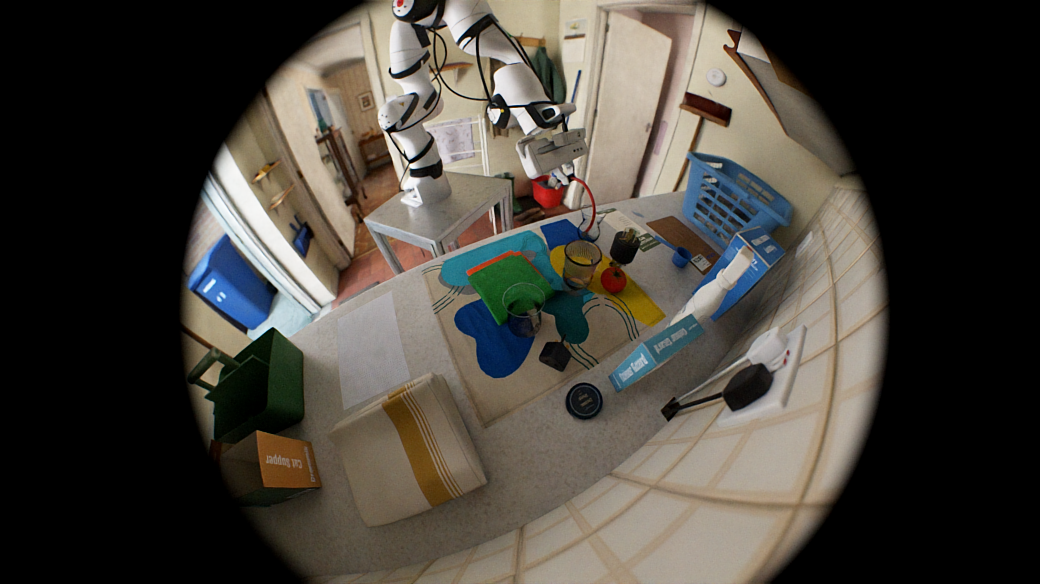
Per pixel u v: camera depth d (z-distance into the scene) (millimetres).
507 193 806
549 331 418
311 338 385
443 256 527
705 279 429
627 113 1453
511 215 917
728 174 716
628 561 81
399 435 269
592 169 1879
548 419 332
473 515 244
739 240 314
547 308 446
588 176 1933
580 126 1513
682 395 349
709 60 451
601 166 1888
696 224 656
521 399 348
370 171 3412
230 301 926
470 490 242
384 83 836
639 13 806
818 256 213
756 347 182
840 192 203
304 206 1109
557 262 518
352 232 2015
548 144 394
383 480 227
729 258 351
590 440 314
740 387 147
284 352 287
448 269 501
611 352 396
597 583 73
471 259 519
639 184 2409
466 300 453
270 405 201
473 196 711
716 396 195
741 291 345
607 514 162
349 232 1911
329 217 1437
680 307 459
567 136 356
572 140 369
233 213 499
